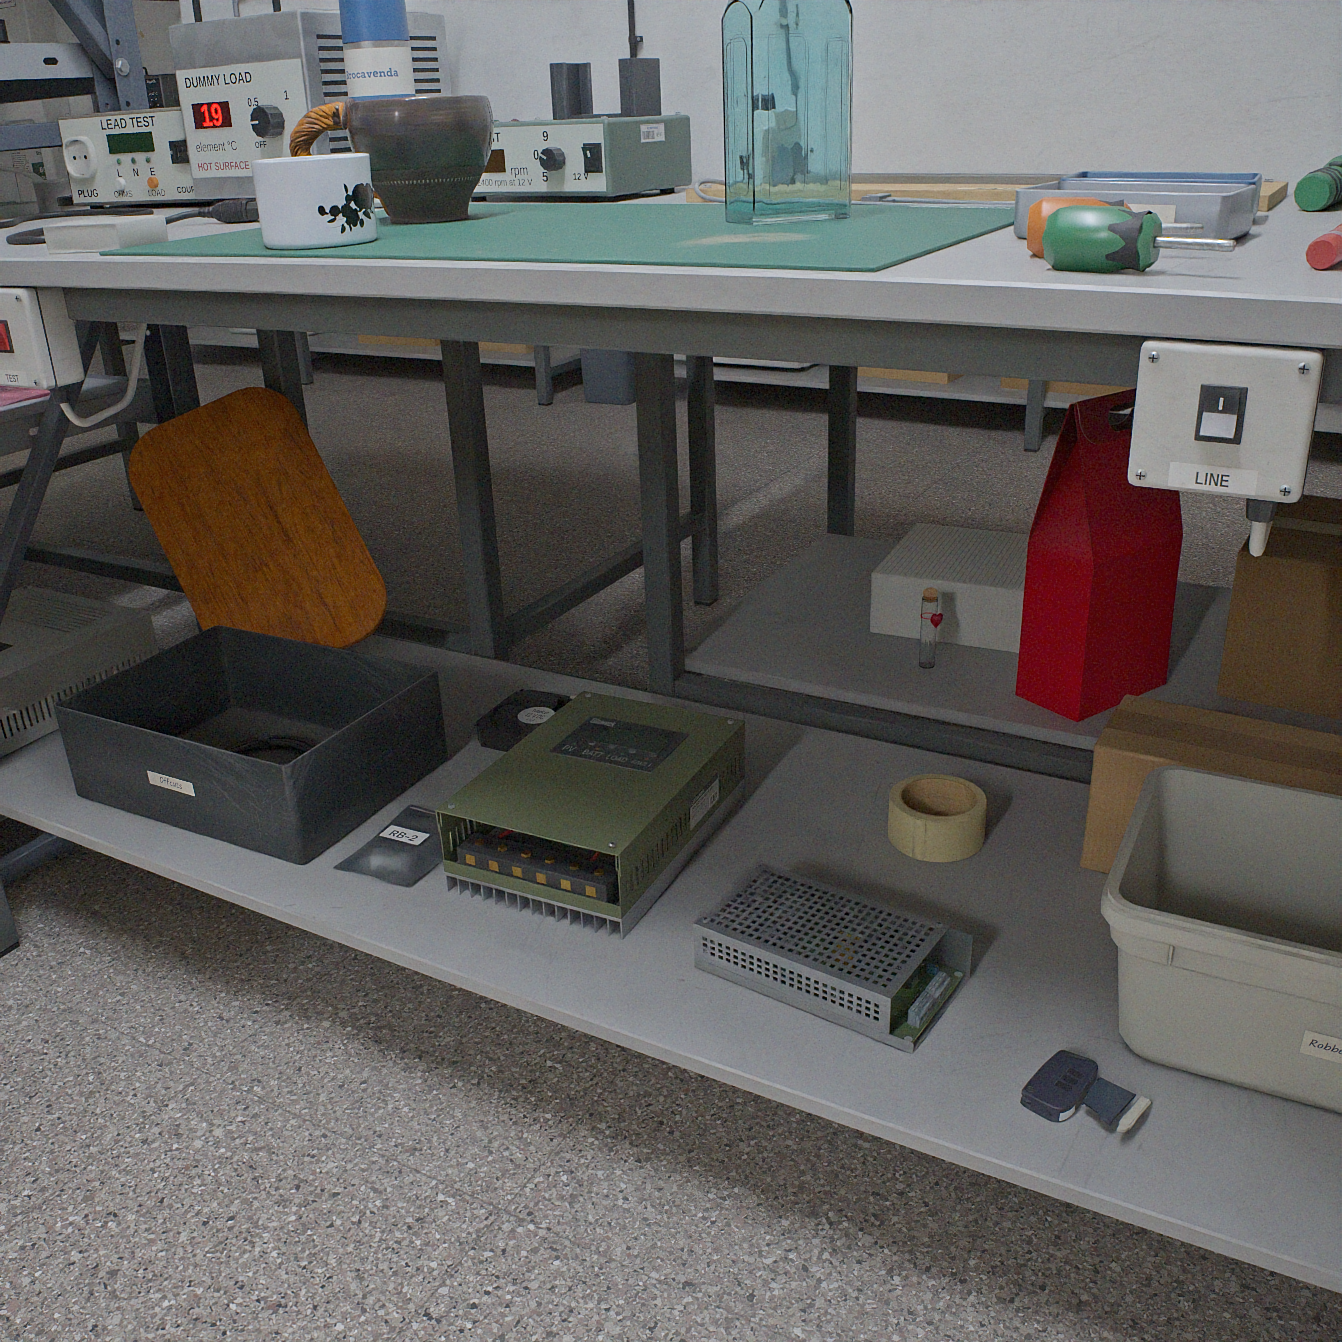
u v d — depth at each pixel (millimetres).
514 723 1554
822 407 4101
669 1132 1248
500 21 1387
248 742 1548
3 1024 1427
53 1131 1270
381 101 963
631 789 1246
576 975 1133
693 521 2414
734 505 3153
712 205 1073
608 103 1362
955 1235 1118
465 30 1412
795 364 3884
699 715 1389
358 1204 1176
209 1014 1436
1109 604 1546
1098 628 1549
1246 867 1104
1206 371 577
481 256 771
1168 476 604
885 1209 1149
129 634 1871
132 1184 1203
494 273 752
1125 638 1590
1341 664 1539
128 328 6253
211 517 1738
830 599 2003
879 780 1434
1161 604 1613
